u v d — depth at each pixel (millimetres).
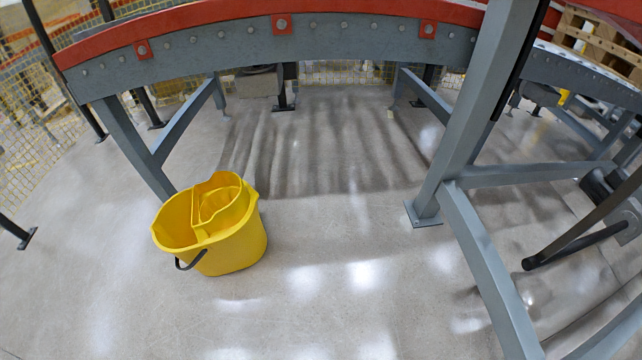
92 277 641
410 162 1169
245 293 688
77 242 738
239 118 1471
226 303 659
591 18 780
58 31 738
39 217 803
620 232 510
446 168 671
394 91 1464
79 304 554
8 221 572
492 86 453
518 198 1009
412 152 1231
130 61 375
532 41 363
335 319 646
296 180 1057
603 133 1809
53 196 928
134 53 365
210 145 1253
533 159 1263
